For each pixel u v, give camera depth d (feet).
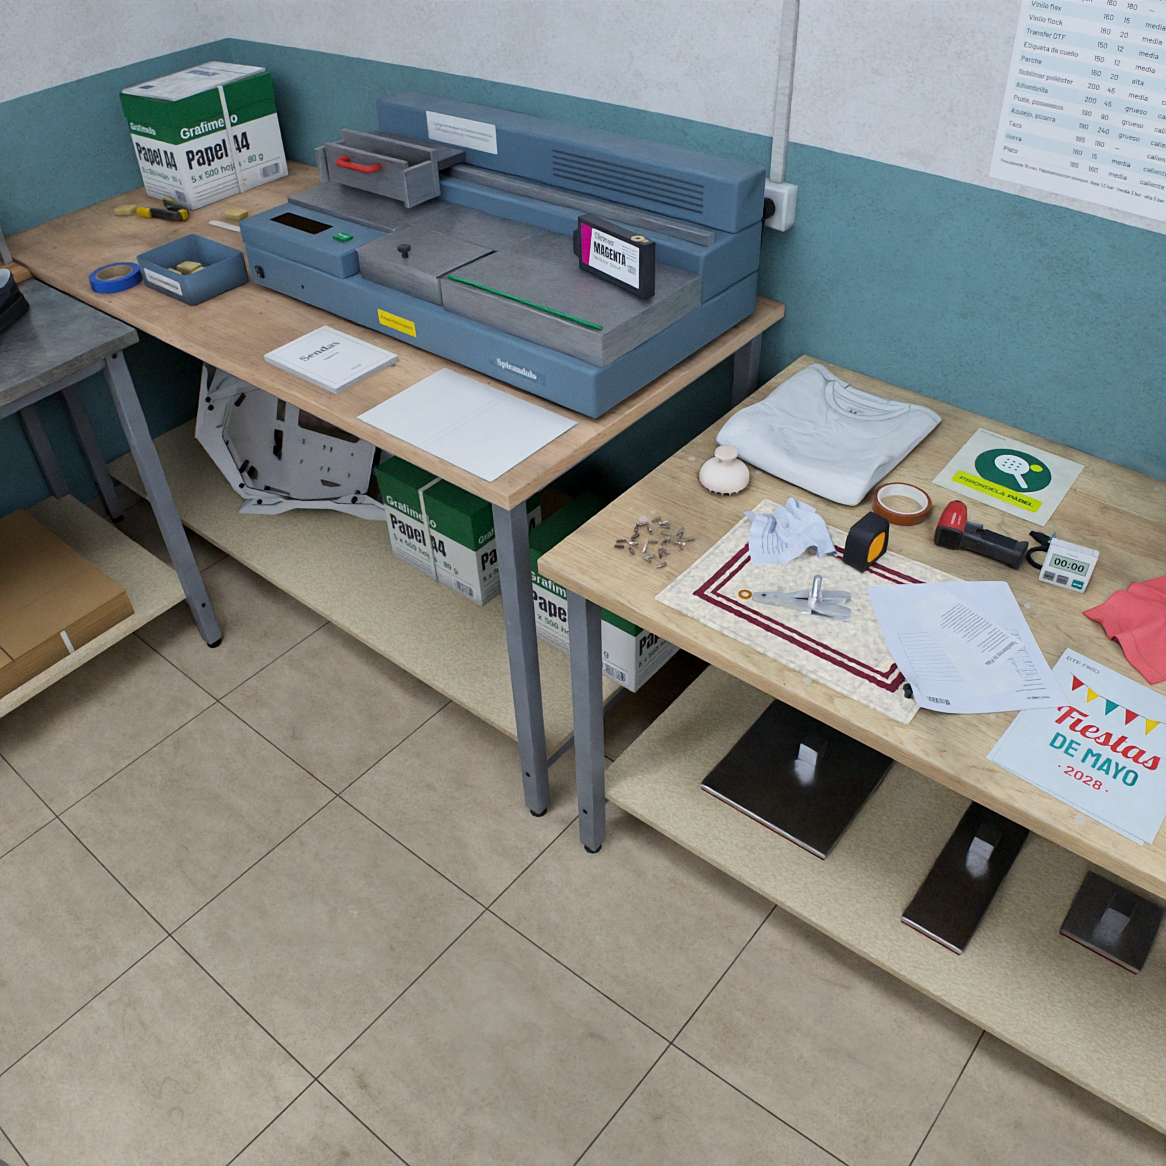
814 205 6.022
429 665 7.313
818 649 4.528
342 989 6.005
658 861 6.694
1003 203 5.280
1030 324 5.554
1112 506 5.333
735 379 6.826
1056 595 4.793
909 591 4.804
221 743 7.517
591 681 5.596
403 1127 5.363
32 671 7.214
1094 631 4.596
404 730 7.605
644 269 5.283
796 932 6.264
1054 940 5.528
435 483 7.492
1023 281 5.446
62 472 9.179
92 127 8.051
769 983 6.004
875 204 5.765
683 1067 5.616
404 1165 5.202
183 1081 5.540
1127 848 3.686
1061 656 4.471
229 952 6.190
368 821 6.969
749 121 5.983
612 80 6.434
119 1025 5.793
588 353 5.223
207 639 8.209
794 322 6.584
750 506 5.372
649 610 4.765
